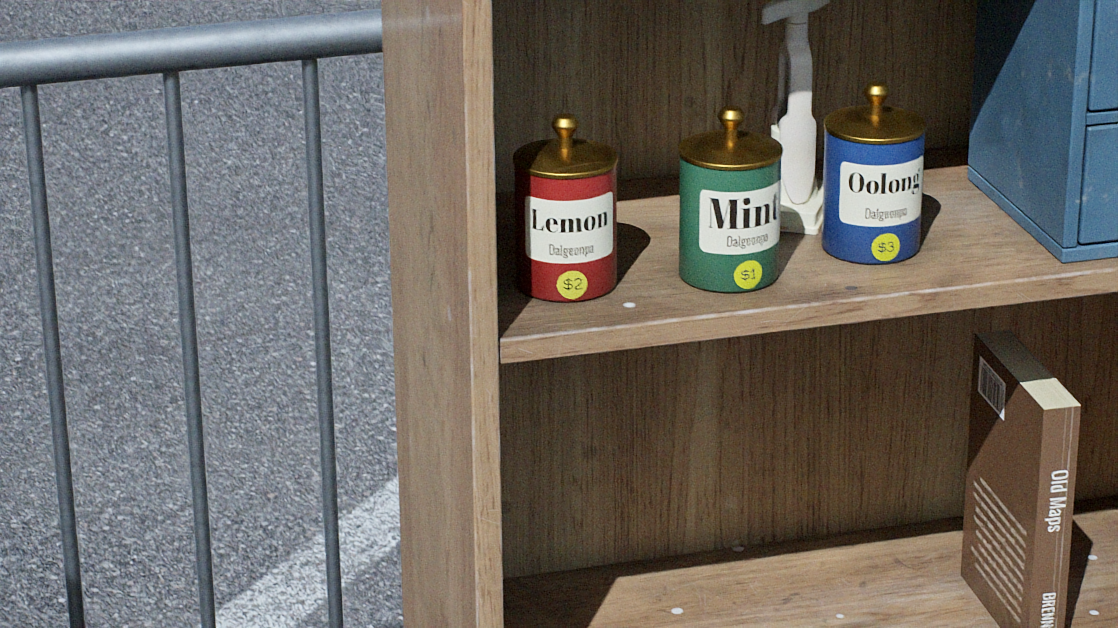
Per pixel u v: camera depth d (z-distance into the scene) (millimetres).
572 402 2072
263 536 3780
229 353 4341
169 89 2300
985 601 2065
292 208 4917
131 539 3774
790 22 1881
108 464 3985
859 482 2168
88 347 4366
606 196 1782
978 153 1977
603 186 1778
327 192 4989
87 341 4388
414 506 2010
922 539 2168
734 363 2096
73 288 4587
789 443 2137
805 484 2155
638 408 2089
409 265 1921
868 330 2115
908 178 1836
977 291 1826
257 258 4702
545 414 2070
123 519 3828
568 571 2124
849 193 1839
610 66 1974
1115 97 1815
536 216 1780
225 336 4402
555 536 2114
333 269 4655
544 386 2061
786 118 1899
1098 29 1792
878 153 1822
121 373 4275
